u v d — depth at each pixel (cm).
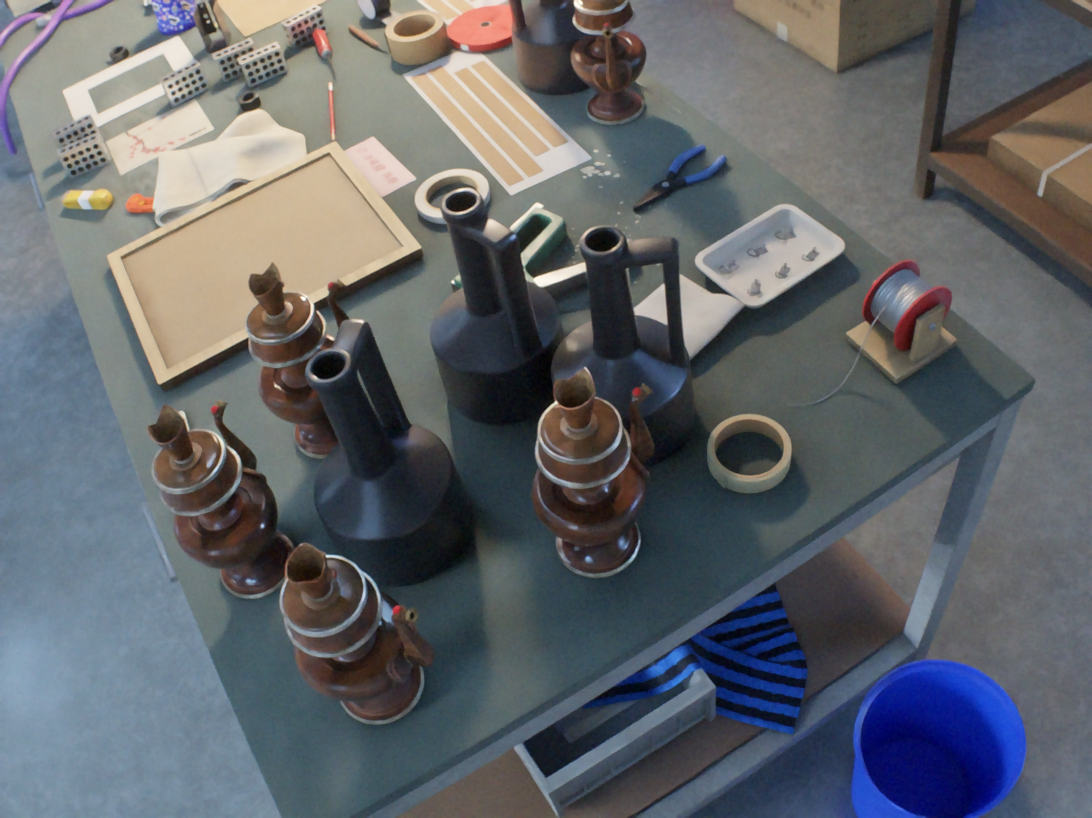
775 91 294.9
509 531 110.8
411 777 94.6
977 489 128.8
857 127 279.9
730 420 113.3
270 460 121.4
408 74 170.3
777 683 165.5
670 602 102.9
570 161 149.2
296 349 106.9
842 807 167.1
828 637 169.9
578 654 100.6
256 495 104.3
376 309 135.1
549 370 116.6
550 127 155.0
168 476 95.5
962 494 132.0
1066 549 191.0
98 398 252.6
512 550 109.2
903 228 252.4
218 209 151.6
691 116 152.5
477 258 106.7
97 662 203.8
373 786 94.4
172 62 186.1
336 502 102.5
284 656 104.5
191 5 192.0
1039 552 191.6
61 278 286.1
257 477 106.2
